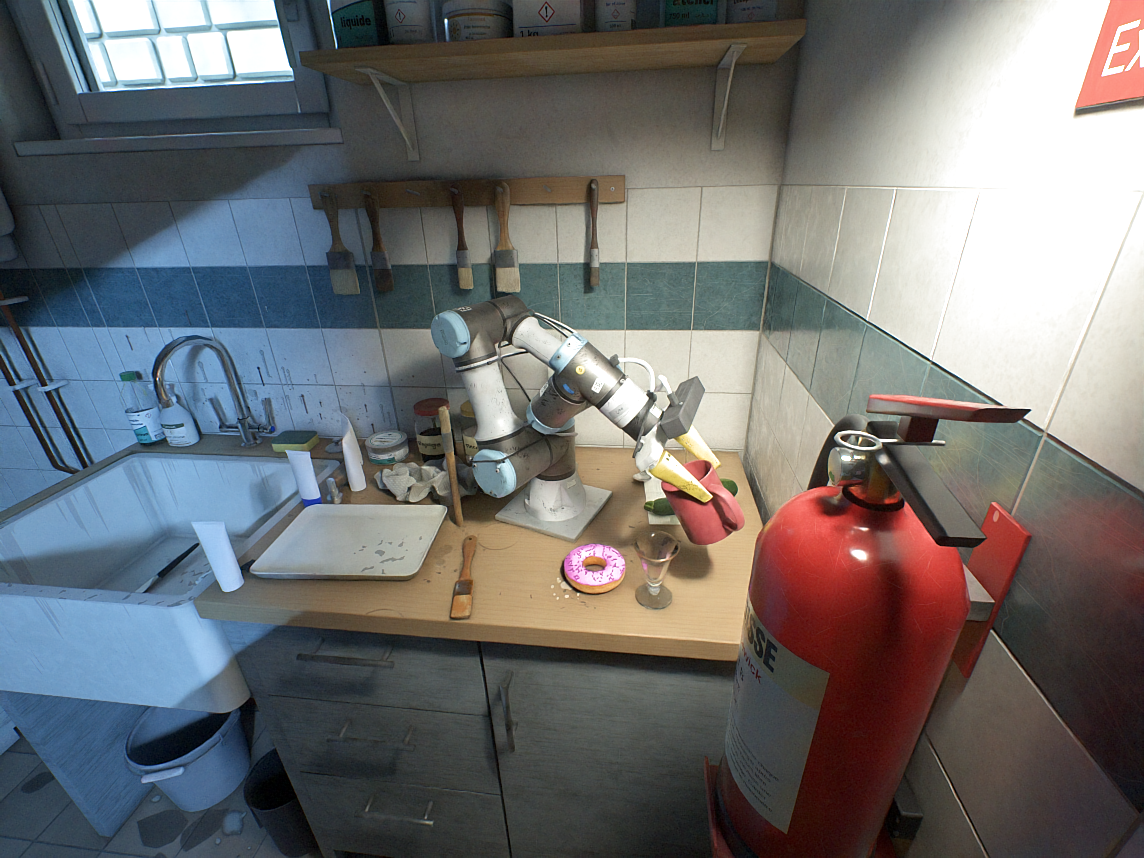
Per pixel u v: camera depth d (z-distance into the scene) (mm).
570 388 711
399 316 1228
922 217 492
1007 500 369
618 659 826
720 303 1125
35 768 1506
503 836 1096
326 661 848
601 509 1061
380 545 968
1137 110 281
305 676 942
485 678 902
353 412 1359
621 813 1007
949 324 444
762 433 1102
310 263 1198
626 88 978
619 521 1022
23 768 1505
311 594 859
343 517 1054
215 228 1189
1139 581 271
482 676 884
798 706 385
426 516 1048
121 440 1494
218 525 829
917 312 496
